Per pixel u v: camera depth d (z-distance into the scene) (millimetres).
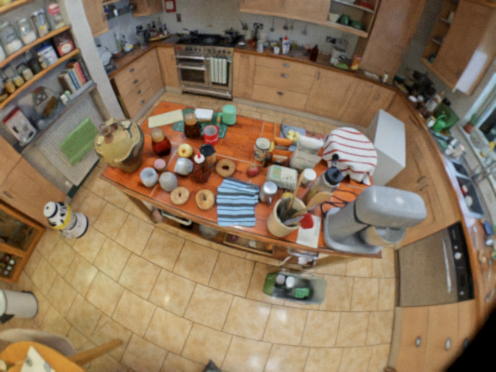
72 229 1314
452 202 658
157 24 2740
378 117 1457
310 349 738
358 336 709
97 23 1523
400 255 1027
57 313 813
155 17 2646
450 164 809
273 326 927
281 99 2450
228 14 2322
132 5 2060
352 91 1945
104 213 1599
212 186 871
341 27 1665
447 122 1039
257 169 871
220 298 1117
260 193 794
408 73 1696
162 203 807
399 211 384
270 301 1076
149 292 1125
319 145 823
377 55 1664
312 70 1985
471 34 531
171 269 1278
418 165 1158
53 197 1372
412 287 709
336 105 2187
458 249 461
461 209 548
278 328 910
